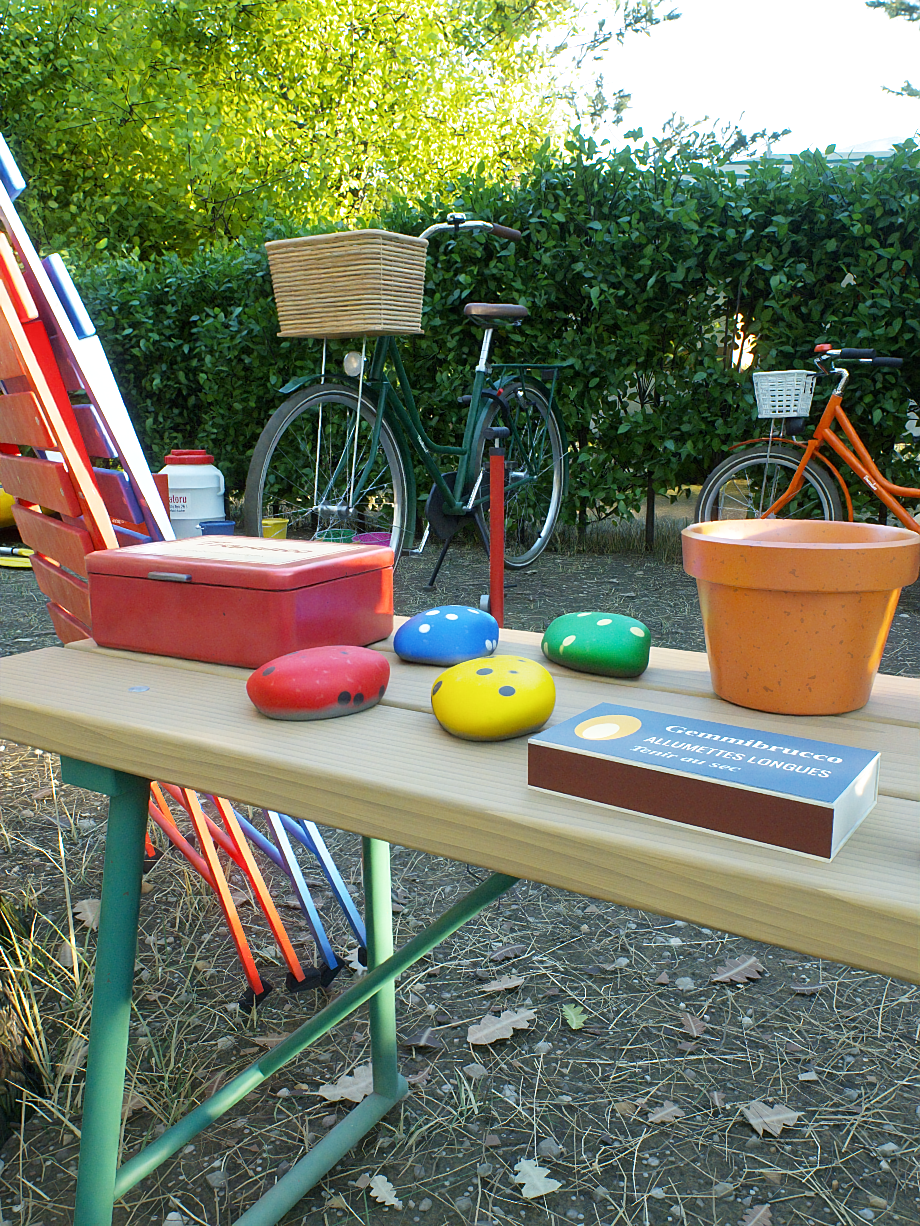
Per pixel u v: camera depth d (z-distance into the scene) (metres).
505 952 1.119
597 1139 0.841
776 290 3.643
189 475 4.780
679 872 0.342
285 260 2.671
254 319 5.452
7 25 8.049
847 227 3.594
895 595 0.487
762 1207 0.756
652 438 4.127
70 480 0.844
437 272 4.624
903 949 0.306
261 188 9.051
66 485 0.842
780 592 0.474
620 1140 0.840
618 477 4.325
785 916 0.324
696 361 4.051
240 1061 0.945
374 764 0.430
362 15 9.920
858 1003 1.034
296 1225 0.752
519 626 2.925
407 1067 0.935
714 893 0.336
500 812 0.379
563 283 4.495
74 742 0.512
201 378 5.261
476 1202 0.771
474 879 1.316
